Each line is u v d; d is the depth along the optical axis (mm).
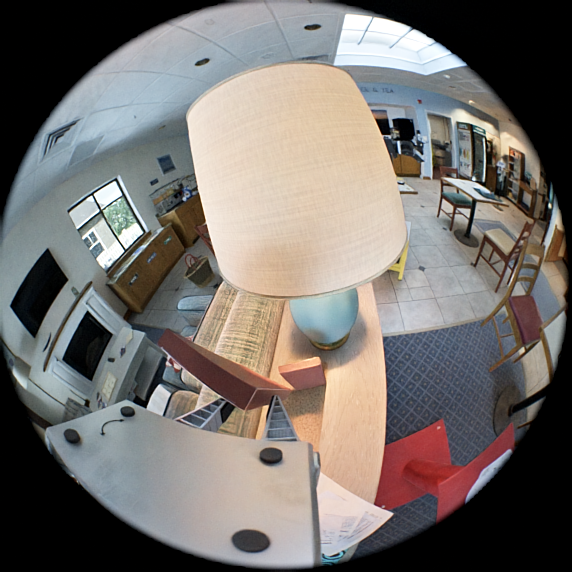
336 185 133
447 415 585
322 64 72
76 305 1277
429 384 808
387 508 265
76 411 661
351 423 331
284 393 175
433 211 2168
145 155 2501
